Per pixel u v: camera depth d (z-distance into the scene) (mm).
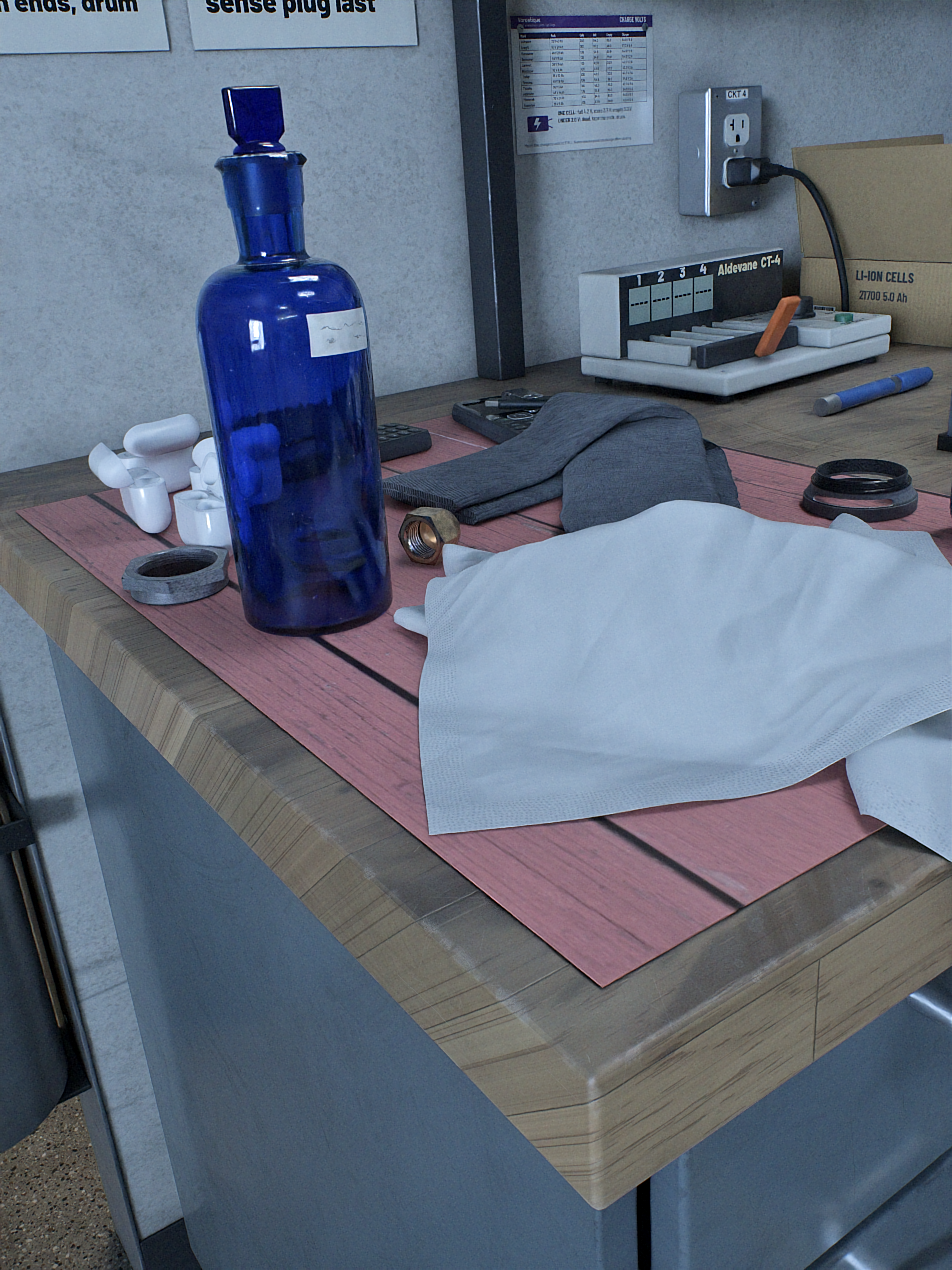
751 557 426
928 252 1038
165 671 496
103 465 652
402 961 341
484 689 443
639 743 403
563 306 1125
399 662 484
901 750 368
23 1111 1009
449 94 990
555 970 299
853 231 1093
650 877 332
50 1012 1050
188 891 720
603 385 1001
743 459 741
